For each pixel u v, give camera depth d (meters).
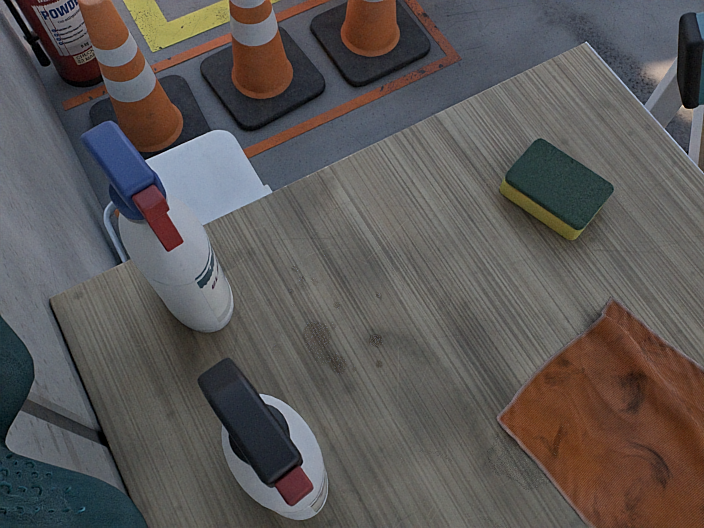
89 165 1.692
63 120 1.745
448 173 0.702
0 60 1.177
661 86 1.063
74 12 1.581
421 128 0.724
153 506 0.566
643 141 0.722
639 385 0.610
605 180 0.664
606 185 0.662
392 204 0.686
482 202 0.689
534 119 0.731
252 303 0.640
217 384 0.358
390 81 1.814
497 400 0.607
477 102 0.739
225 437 0.442
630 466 0.585
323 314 0.637
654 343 0.630
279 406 0.447
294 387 0.608
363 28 1.749
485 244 0.669
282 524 0.562
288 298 0.643
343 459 0.584
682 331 0.636
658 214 0.686
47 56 1.700
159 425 0.593
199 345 0.623
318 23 1.861
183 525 0.560
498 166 0.706
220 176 1.295
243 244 0.665
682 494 0.576
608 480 0.580
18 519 0.117
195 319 0.587
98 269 1.062
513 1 1.936
